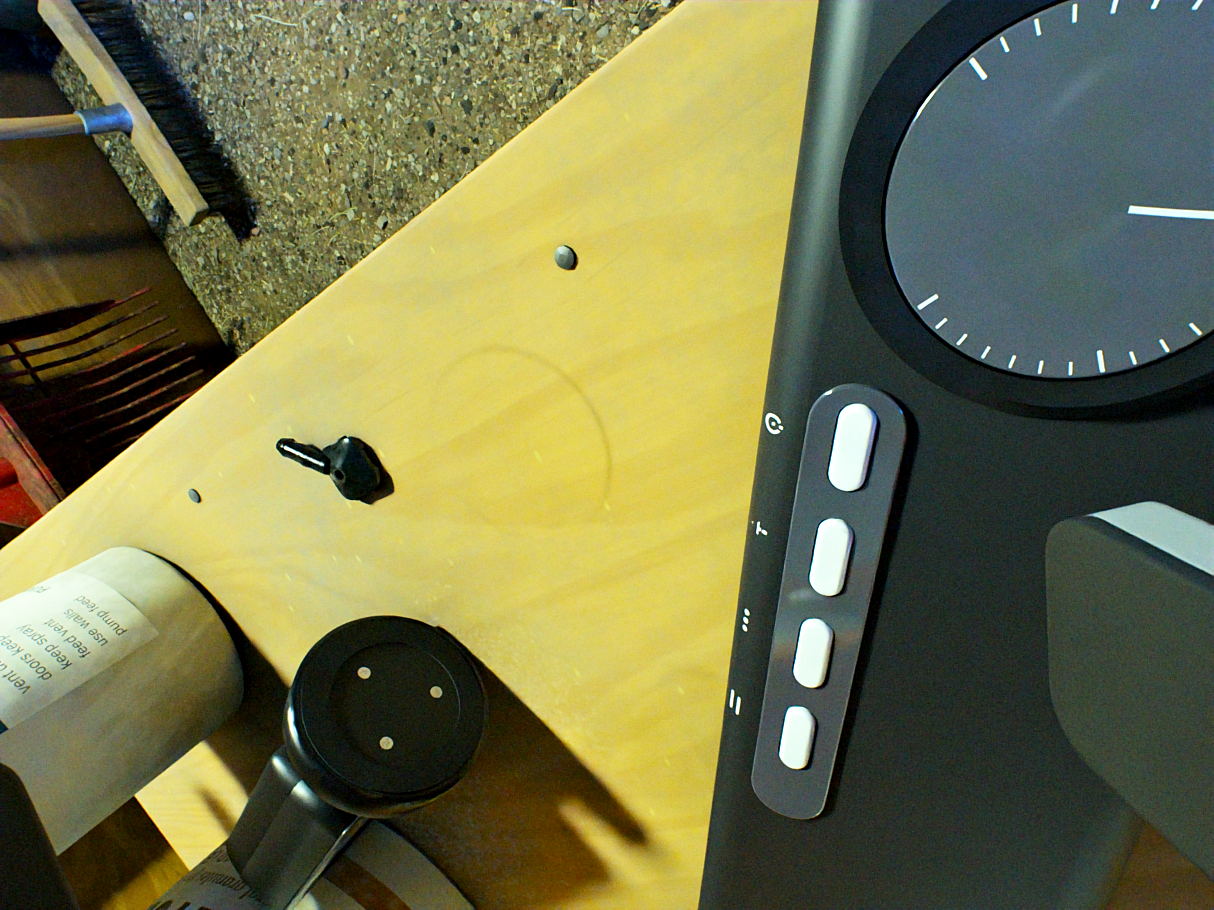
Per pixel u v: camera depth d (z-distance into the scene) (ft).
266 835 1.141
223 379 1.183
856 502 0.446
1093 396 0.364
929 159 0.356
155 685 1.312
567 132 0.798
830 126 0.383
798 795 0.551
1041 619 0.431
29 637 1.235
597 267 0.842
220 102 4.635
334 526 1.207
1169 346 0.344
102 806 1.270
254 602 1.384
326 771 0.971
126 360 4.860
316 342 1.068
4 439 3.831
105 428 4.631
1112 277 0.343
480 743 1.093
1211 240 0.324
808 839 0.570
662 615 0.994
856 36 0.362
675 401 0.864
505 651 1.151
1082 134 0.328
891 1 0.350
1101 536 0.188
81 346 4.682
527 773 1.240
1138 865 0.843
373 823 1.464
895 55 0.358
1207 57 0.305
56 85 5.152
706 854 0.649
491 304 0.920
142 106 4.446
